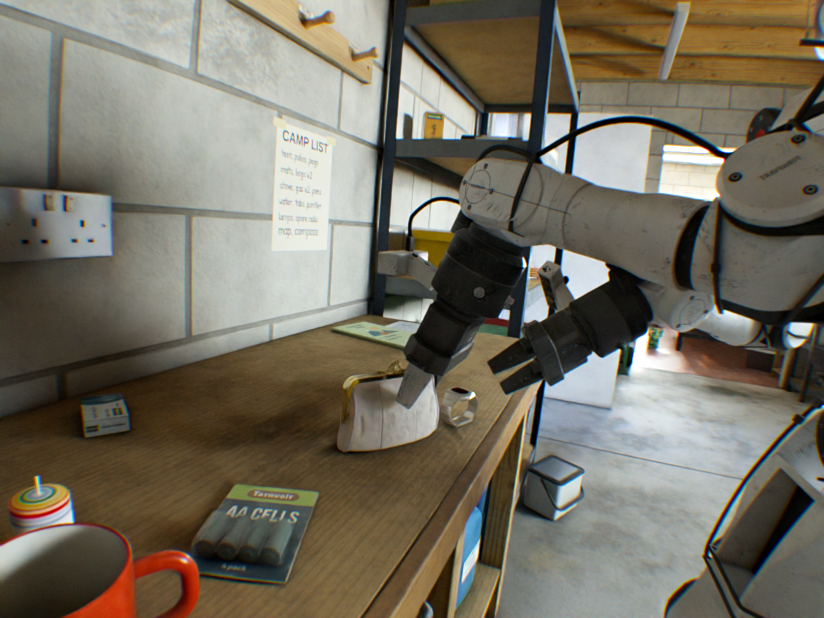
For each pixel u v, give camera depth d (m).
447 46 1.481
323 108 1.069
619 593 1.466
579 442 2.639
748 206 0.268
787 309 0.314
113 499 0.403
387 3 1.258
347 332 1.114
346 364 0.884
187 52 0.708
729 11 2.516
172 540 0.361
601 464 2.386
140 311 0.708
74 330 0.612
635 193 0.375
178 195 0.742
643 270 0.357
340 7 1.062
